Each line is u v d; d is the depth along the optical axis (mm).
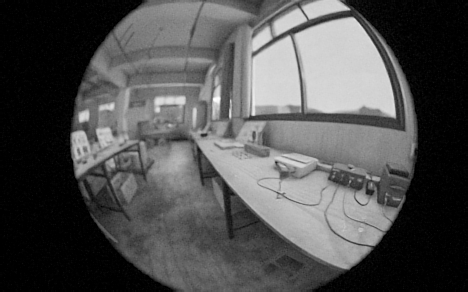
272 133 1232
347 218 151
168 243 459
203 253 478
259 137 908
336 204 234
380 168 276
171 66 3594
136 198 879
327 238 120
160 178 1663
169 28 1305
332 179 390
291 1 434
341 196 265
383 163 258
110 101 3108
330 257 57
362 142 430
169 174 1906
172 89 5733
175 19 1046
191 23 1420
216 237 707
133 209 653
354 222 119
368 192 193
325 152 703
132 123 4576
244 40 1293
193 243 569
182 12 665
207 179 1941
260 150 853
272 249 558
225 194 626
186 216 926
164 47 2089
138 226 458
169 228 659
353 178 291
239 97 1484
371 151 362
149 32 1047
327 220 179
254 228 860
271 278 223
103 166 353
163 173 1892
